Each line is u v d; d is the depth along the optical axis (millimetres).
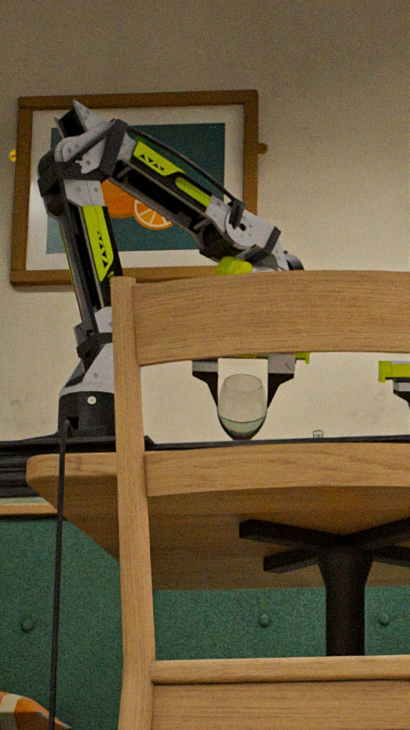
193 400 2921
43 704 2708
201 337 1367
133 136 3042
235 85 3067
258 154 3031
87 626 2749
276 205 3005
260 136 3040
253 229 2016
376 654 2711
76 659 2731
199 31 3097
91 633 2744
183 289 1372
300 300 1355
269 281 1357
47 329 2966
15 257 2978
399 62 3064
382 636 2721
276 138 3038
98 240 1857
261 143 3035
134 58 3089
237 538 2027
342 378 2920
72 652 2735
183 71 3079
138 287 1385
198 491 1372
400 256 2971
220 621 2741
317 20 3093
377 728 1354
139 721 1356
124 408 1379
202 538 2025
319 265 2973
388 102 3046
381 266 2968
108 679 2717
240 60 3079
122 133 1900
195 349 1369
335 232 2987
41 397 2935
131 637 1373
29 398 2935
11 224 3018
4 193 3034
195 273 2956
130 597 1374
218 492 1784
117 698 2706
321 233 2988
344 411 2905
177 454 1377
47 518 2827
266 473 1360
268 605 2747
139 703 1361
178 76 3077
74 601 2764
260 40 3087
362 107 3045
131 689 1365
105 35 3104
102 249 1858
